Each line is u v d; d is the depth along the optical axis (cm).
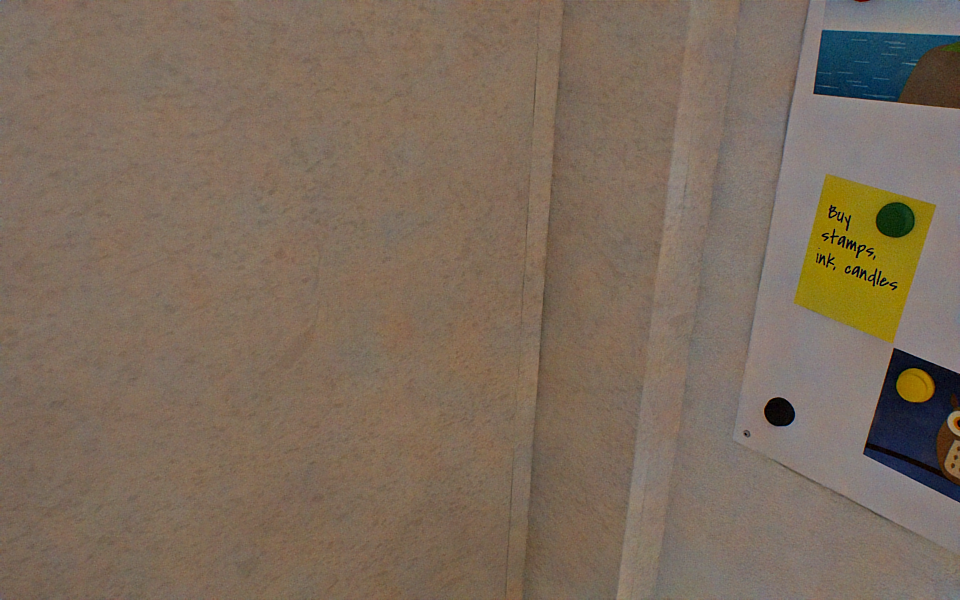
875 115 66.0
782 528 82.9
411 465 85.8
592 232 82.8
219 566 74.3
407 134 72.3
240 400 70.2
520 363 91.2
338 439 78.4
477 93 75.8
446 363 84.3
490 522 97.1
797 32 70.4
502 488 96.5
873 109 66.0
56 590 65.1
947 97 61.6
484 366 88.0
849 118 67.6
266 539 76.8
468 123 76.2
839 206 69.8
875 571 76.0
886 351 69.6
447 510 91.6
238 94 61.6
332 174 68.9
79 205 57.0
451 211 78.3
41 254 56.5
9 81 52.0
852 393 72.8
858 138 67.4
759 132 75.2
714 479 88.2
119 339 61.8
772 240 75.5
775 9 71.4
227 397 69.3
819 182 70.8
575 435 91.6
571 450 92.7
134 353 62.9
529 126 81.1
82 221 57.5
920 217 65.0
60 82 53.8
